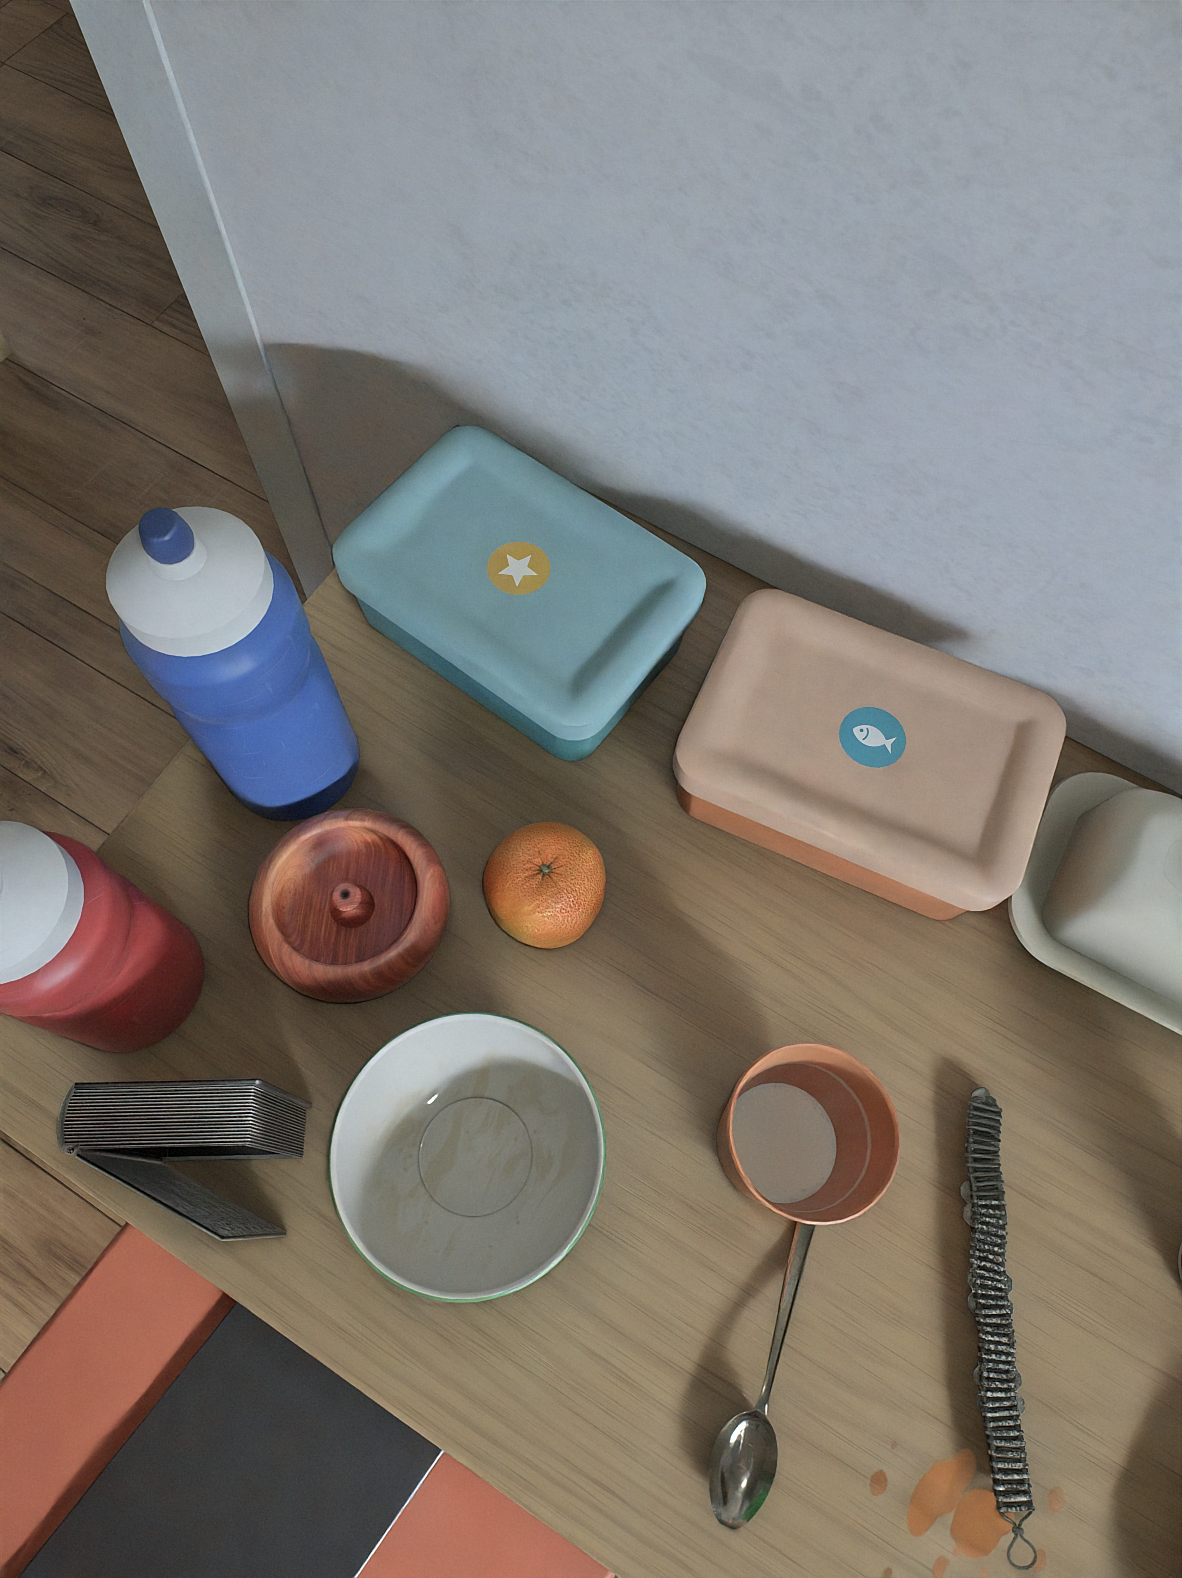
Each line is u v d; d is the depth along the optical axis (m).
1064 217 0.367
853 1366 0.468
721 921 0.545
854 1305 0.477
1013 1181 0.499
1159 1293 0.482
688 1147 0.502
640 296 0.502
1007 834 0.498
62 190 2.024
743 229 0.441
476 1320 0.471
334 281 0.621
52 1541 0.643
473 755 0.578
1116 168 0.345
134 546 0.398
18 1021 0.516
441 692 0.592
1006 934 0.546
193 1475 0.658
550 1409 0.458
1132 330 0.386
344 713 0.532
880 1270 0.483
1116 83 0.325
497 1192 0.484
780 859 0.559
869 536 0.552
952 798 0.509
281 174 0.569
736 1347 0.469
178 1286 0.706
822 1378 0.465
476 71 0.448
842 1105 0.474
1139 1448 0.458
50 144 2.073
